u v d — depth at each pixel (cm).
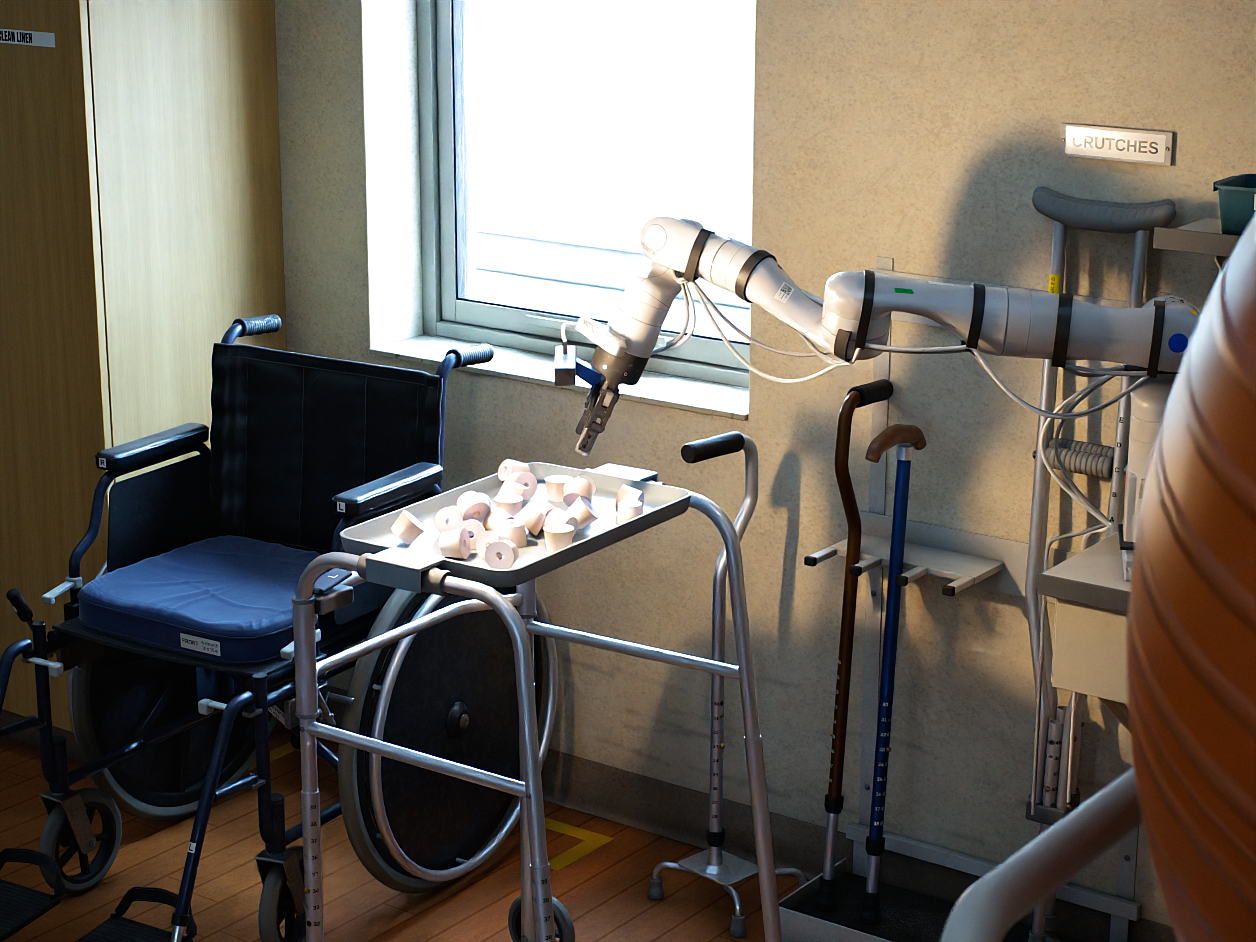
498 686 421.7
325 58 448.1
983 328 316.1
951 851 401.5
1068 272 367.1
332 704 484.1
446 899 412.8
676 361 434.2
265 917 381.7
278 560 413.6
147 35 428.2
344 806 388.5
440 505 342.4
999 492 382.6
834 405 397.6
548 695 432.0
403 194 457.9
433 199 460.0
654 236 333.4
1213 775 55.5
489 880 420.2
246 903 411.1
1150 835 61.6
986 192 372.5
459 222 460.7
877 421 392.8
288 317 468.5
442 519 330.9
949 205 376.8
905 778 405.3
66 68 420.1
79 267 429.3
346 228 454.3
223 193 449.7
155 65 430.9
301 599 324.7
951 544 389.0
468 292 472.3
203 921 404.5
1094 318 315.5
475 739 417.4
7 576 460.8
